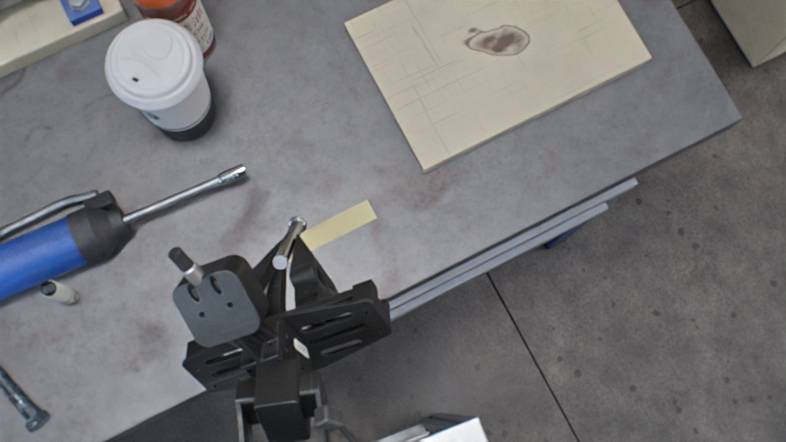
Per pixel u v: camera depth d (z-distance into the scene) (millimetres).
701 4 2021
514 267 1888
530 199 1043
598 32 1064
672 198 1927
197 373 662
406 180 1044
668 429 1826
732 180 1938
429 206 1038
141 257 1018
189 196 1000
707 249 1905
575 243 1901
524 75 1051
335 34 1079
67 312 1003
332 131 1054
